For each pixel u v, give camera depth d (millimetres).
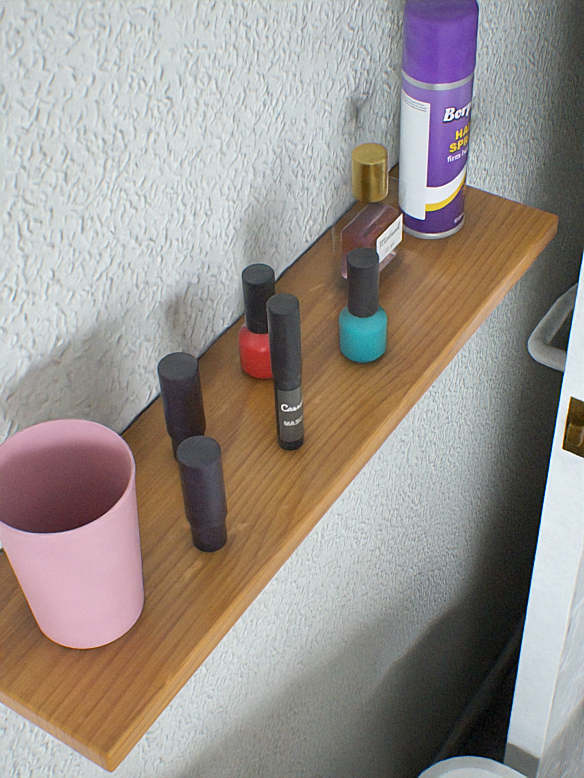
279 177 820
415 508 1324
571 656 1264
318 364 805
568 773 1581
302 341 821
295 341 694
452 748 1849
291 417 734
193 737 1054
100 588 625
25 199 619
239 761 1167
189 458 656
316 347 816
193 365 705
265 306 759
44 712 638
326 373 799
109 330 722
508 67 1078
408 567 1382
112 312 718
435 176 852
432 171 849
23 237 628
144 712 636
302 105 810
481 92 1049
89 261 681
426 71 798
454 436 1343
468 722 1875
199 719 1050
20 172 608
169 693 651
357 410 776
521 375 1470
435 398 1245
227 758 1139
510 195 1204
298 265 875
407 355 808
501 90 1084
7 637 670
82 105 628
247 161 779
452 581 1559
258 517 720
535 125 1188
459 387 1295
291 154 822
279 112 789
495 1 1002
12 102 586
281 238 853
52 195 635
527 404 1540
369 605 1318
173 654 658
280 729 1230
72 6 595
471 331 836
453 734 1848
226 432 767
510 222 898
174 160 713
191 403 712
